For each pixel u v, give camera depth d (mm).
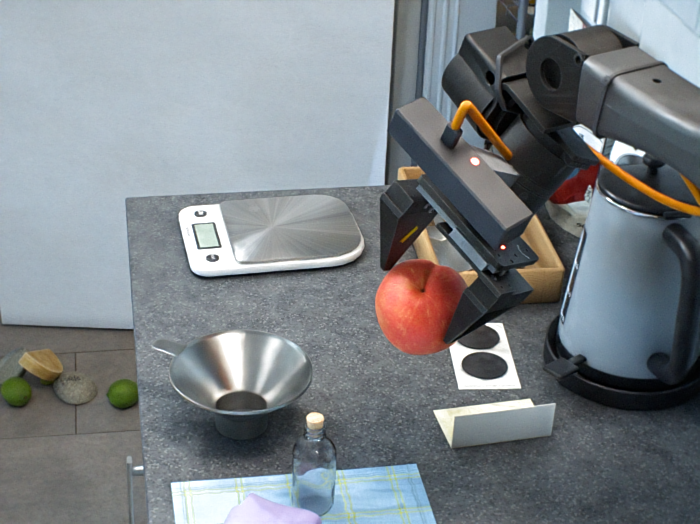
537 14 1875
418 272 1173
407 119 990
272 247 1622
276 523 1196
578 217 1699
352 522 1238
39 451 2747
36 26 2751
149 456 1310
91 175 2925
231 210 1698
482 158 997
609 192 1342
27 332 3116
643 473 1311
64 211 2971
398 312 1164
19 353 2925
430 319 1159
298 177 2923
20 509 2592
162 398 1392
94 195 2950
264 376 1370
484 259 1073
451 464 1316
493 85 1068
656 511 1263
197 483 1277
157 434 1340
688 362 1313
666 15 1556
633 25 1659
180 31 2755
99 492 2646
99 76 2807
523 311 1557
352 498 1267
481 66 1076
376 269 1626
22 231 2998
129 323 3119
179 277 1596
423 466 1312
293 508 1212
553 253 1583
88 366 3010
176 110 2845
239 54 2780
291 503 1258
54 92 2826
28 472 2688
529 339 1508
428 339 1165
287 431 1352
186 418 1364
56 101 2837
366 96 2824
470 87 1086
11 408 2867
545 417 1345
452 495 1276
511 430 1344
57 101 2837
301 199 1729
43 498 2623
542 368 1460
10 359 2936
